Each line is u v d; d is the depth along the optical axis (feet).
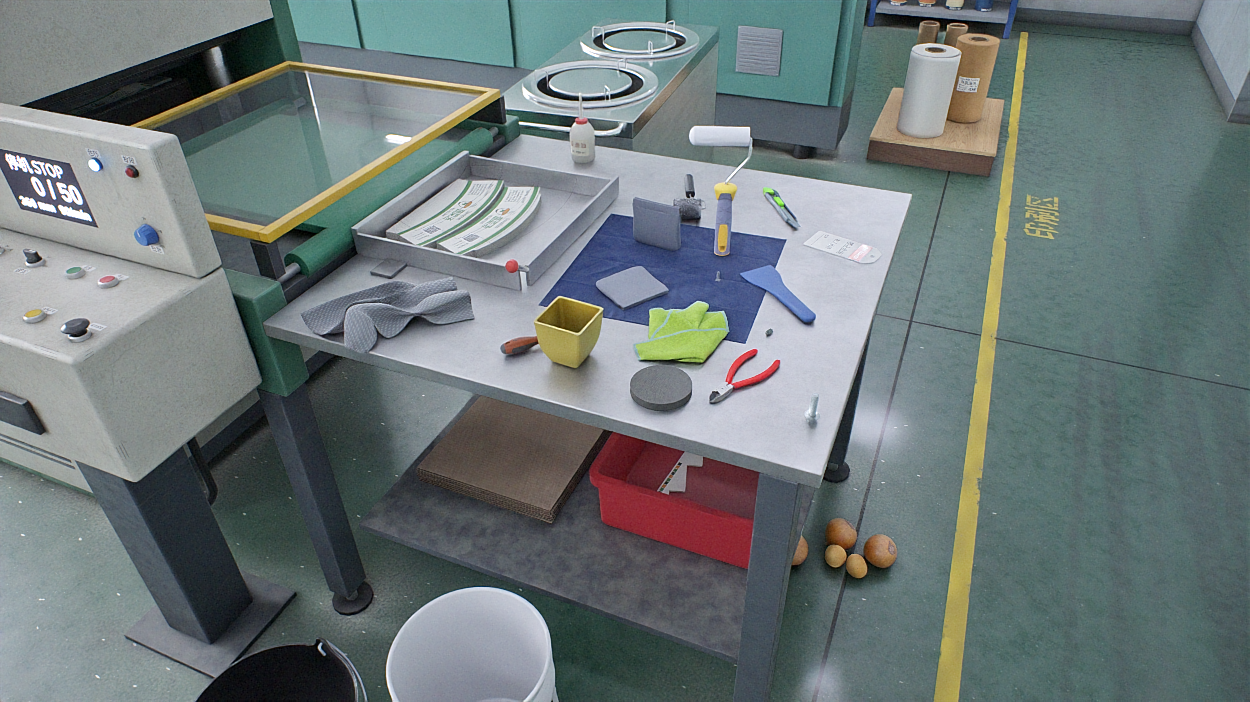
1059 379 8.945
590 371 4.473
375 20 15.627
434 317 4.896
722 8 12.869
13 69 5.477
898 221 5.830
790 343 4.655
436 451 6.554
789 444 3.980
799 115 13.392
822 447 3.959
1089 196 12.540
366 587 6.800
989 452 8.039
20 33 5.467
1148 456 7.960
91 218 4.632
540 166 6.702
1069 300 10.209
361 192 5.860
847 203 6.073
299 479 5.775
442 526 6.086
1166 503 7.466
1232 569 6.861
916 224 11.893
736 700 5.135
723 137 4.962
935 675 6.120
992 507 7.459
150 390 4.406
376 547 7.192
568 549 5.892
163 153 4.163
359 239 5.472
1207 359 9.193
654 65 8.638
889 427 8.357
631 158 6.805
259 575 6.966
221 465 8.057
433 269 5.351
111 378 4.174
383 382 9.085
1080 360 9.214
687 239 5.657
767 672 4.841
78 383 4.060
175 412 4.591
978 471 7.828
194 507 5.899
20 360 4.175
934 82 12.929
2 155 4.636
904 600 6.662
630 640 6.401
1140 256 11.055
